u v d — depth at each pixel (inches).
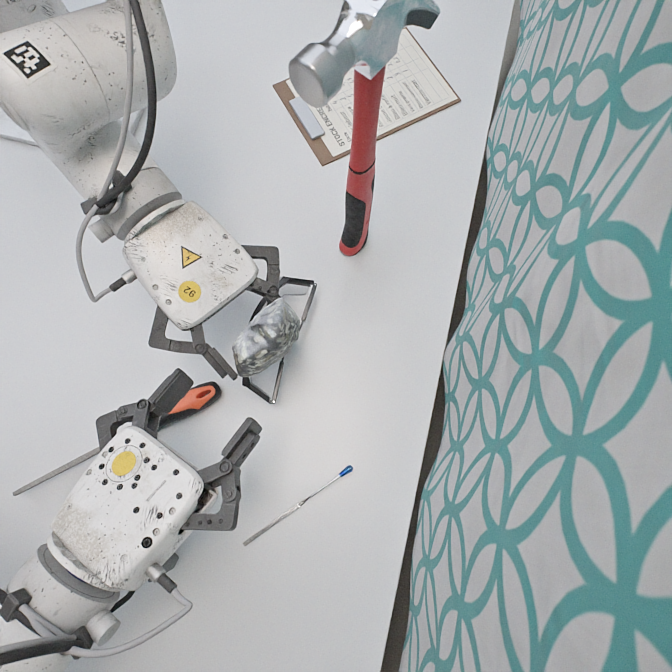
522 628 8.21
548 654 7.20
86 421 20.27
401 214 23.03
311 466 19.73
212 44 26.02
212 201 23.26
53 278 22.14
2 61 11.29
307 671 17.66
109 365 20.96
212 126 24.50
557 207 12.87
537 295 11.33
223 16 26.58
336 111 24.54
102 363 20.99
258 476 19.62
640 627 5.39
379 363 20.95
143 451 14.25
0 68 11.30
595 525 6.78
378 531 19.01
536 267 11.85
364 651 17.83
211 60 25.71
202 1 26.89
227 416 20.32
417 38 26.10
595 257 8.83
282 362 19.67
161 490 13.53
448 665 12.08
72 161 14.76
